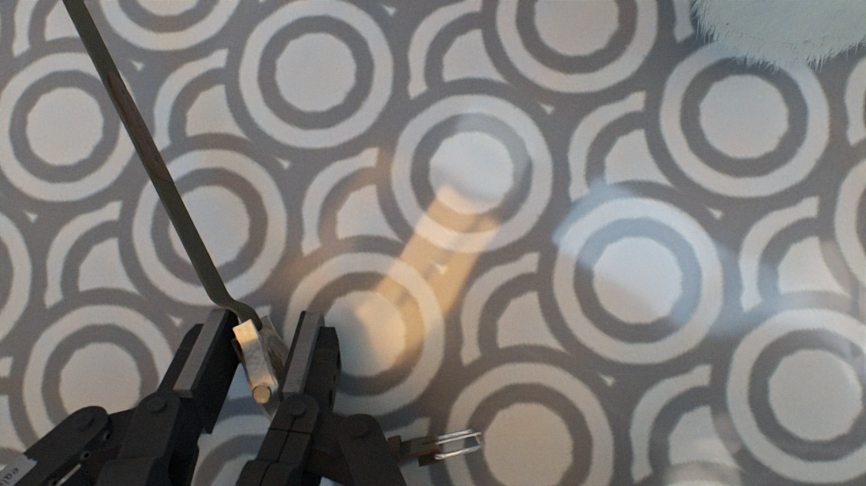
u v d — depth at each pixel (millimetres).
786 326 216
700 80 226
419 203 228
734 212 221
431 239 227
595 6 231
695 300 219
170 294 231
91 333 232
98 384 230
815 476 211
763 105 224
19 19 246
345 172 231
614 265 222
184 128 237
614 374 218
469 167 228
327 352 189
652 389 217
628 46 229
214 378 186
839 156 220
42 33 245
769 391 214
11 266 236
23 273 236
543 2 233
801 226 219
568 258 223
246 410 225
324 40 237
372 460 152
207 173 235
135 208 235
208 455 225
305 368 178
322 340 193
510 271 224
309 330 191
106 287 233
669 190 223
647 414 216
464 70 232
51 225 237
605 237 223
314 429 162
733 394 215
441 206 228
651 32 229
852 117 221
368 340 225
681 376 217
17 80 243
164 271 232
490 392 220
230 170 234
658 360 218
